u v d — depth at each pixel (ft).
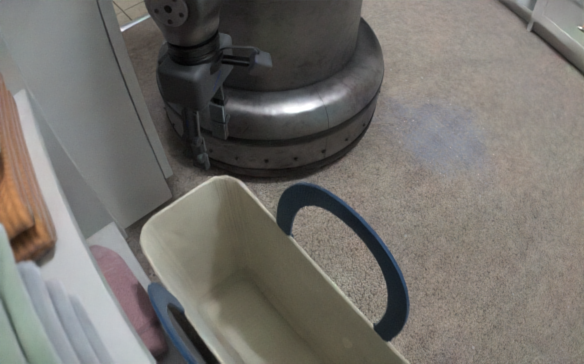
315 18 1.910
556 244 2.415
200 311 2.187
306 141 2.378
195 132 1.689
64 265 0.884
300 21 1.893
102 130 1.840
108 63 1.595
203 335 1.150
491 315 2.168
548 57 3.744
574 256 2.343
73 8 1.266
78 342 0.608
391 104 3.147
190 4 1.148
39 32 1.219
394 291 0.931
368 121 2.785
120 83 1.724
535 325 2.086
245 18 1.850
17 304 0.429
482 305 2.212
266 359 2.063
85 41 1.425
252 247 1.918
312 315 1.714
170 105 2.481
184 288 1.886
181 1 1.128
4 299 0.418
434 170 2.788
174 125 2.667
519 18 4.197
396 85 3.276
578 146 2.963
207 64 1.425
